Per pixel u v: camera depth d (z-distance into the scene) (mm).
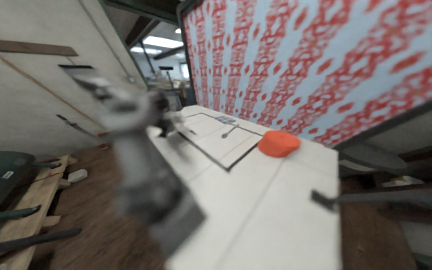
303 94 470
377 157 706
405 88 297
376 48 292
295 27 371
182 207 261
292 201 303
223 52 620
